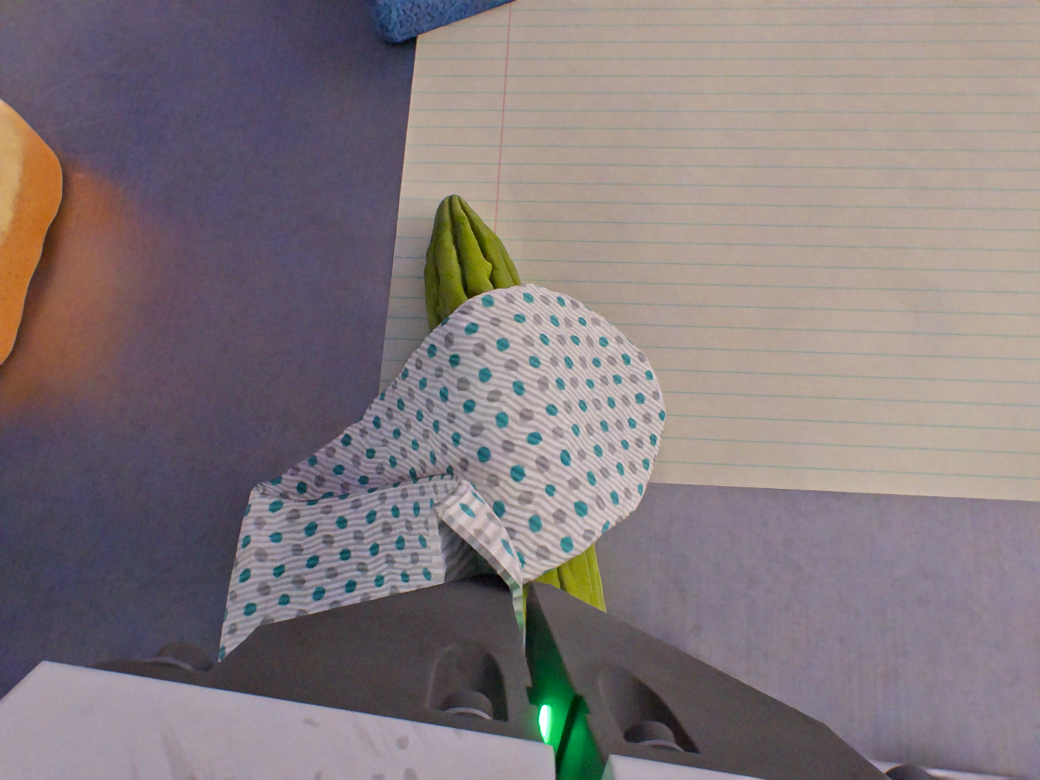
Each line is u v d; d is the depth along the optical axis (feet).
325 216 0.742
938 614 0.598
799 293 0.680
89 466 0.685
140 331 0.721
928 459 0.630
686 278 0.693
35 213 0.716
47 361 0.719
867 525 0.621
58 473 0.686
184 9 0.831
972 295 0.668
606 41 0.774
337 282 0.721
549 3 0.794
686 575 0.620
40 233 0.728
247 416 0.688
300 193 0.752
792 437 0.643
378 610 0.263
